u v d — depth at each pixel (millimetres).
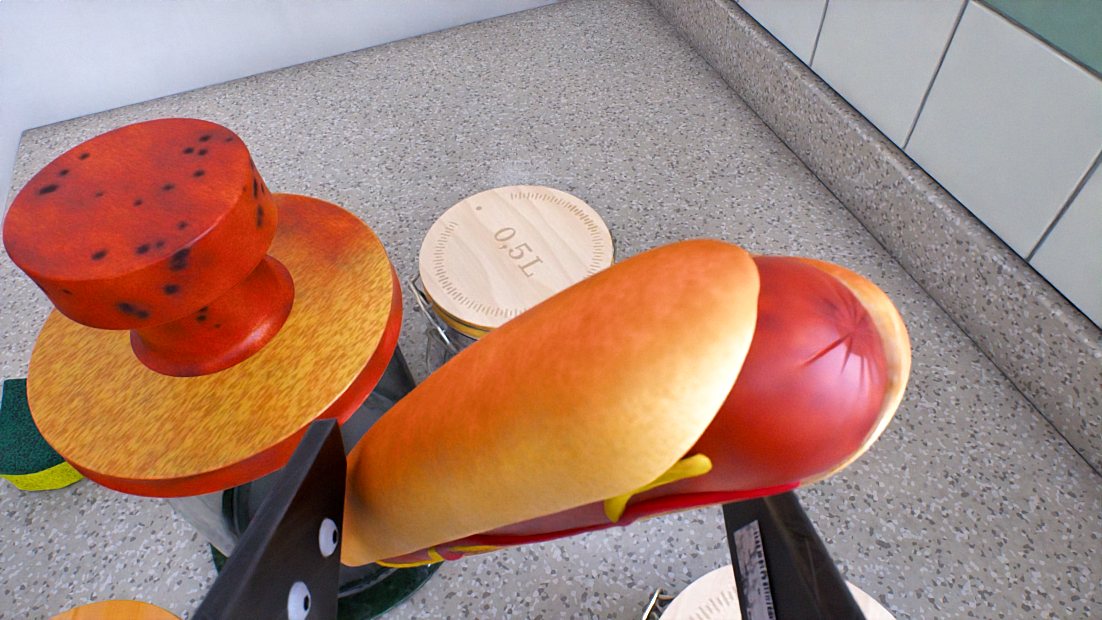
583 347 69
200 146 212
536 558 343
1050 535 336
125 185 201
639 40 640
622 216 493
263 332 236
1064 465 358
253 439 213
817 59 478
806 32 480
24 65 569
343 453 128
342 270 255
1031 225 356
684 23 626
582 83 601
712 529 347
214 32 603
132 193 199
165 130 218
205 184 200
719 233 478
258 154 562
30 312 466
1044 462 360
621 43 639
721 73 591
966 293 401
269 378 226
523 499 81
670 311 63
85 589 345
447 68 628
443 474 91
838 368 64
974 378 394
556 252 335
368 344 234
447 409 90
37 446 369
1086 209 324
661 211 495
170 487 212
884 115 433
